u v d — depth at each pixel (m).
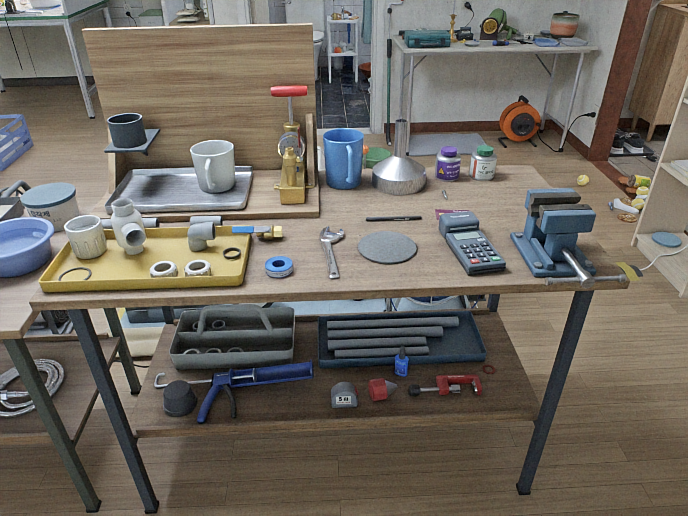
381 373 1.516
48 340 1.669
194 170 1.441
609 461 1.600
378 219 1.254
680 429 1.696
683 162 2.286
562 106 3.903
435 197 1.360
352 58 5.628
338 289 1.031
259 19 3.792
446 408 1.407
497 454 1.627
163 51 1.285
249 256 1.134
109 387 1.197
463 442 1.666
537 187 1.404
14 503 1.500
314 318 1.709
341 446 1.658
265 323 1.559
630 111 4.010
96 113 4.497
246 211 1.268
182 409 1.386
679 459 1.602
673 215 2.536
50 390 1.484
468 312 1.698
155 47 1.279
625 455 1.617
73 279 1.062
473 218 1.172
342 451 1.643
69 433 1.371
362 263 1.107
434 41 3.223
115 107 1.355
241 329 1.678
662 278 2.398
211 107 1.367
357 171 1.389
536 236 1.130
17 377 1.540
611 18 3.197
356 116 4.352
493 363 1.545
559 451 1.633
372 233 1.196
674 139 2.316
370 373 1.517
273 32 1.274
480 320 1.709
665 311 2.200
